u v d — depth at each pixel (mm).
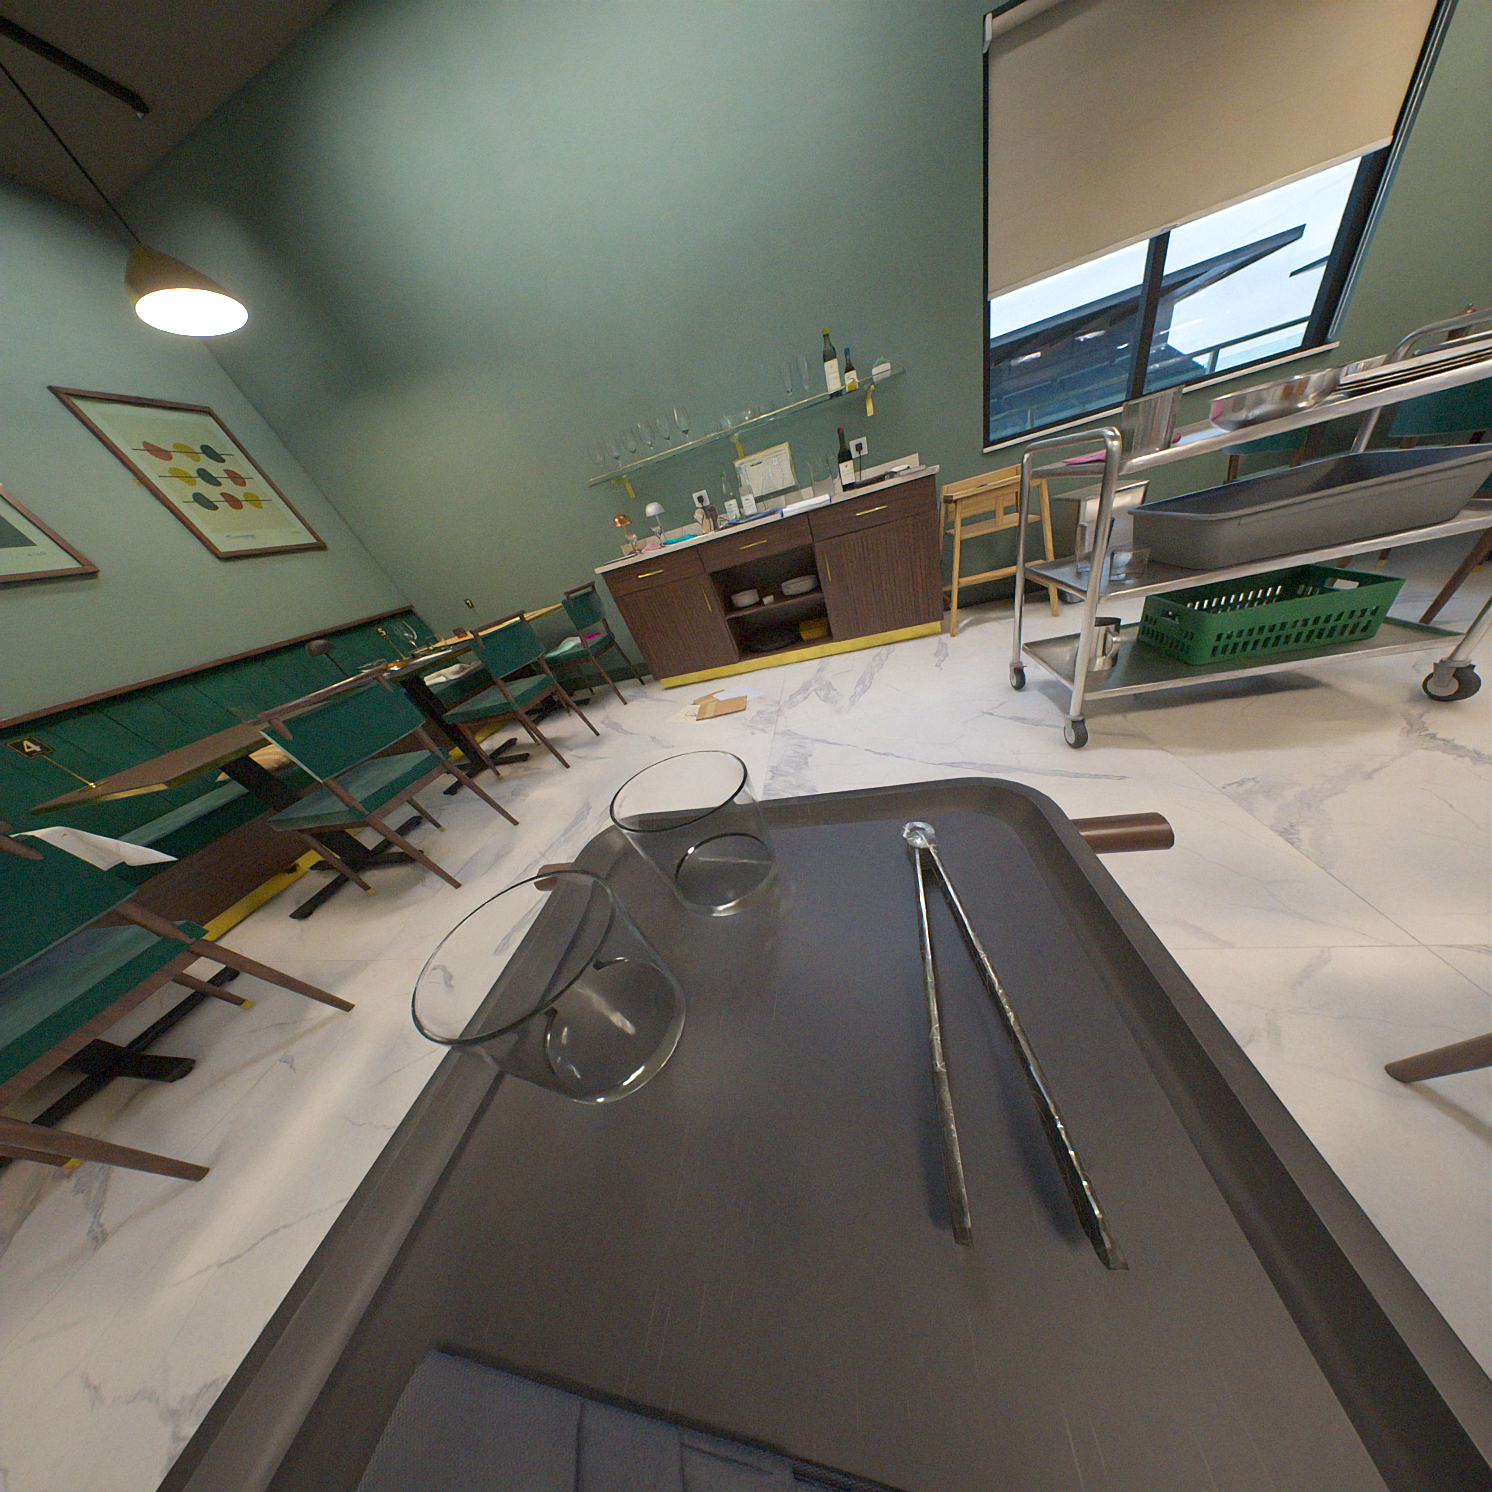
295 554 2663
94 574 1929
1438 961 689
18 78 1626
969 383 2137
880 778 1485
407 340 2310
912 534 2168
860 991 206
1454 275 1753
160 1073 1152
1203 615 1202
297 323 2324
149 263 1566
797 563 2756
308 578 2705
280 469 2671
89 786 1412
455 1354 141
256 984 1426
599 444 2498
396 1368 142
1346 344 1904
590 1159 177
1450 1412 88
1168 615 1445
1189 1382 105
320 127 1886
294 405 2570
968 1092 163
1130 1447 101
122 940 999
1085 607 1123
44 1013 827
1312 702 1250
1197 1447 99
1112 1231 116
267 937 1651
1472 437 1946
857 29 1580
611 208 1926
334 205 2029
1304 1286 110
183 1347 692
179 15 1595
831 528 2199
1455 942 703
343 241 2102
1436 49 1476
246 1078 1111
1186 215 1765
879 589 2354
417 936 1418
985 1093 162
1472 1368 91
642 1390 125
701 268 2007
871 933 231
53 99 1709
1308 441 1996
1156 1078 153
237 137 1935
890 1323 124
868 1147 158
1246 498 1253
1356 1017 659
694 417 2362
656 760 2073
